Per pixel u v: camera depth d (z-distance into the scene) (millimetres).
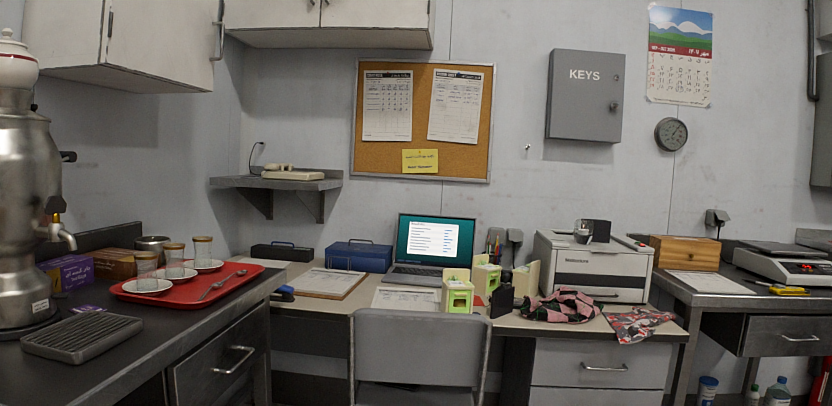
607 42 1828
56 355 579
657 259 1679
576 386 1313
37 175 632
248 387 1979
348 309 1353
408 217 1919
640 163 1870
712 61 1792
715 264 1647
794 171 1805
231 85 1838
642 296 1495
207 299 880
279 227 2040
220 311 890
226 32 1675
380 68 1908
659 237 1704
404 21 1582
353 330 1218
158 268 1107
